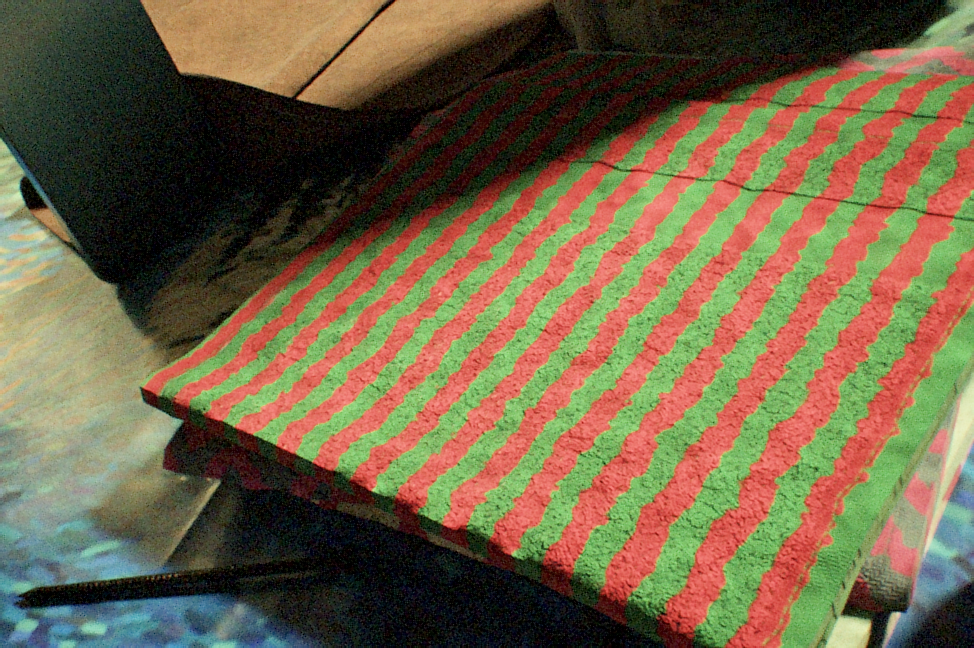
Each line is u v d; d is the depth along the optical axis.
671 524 0.271
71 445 0.420
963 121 0.355
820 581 0.251
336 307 0.378
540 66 0.485
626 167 0.386
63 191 0.462
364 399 0.339
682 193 0.366
